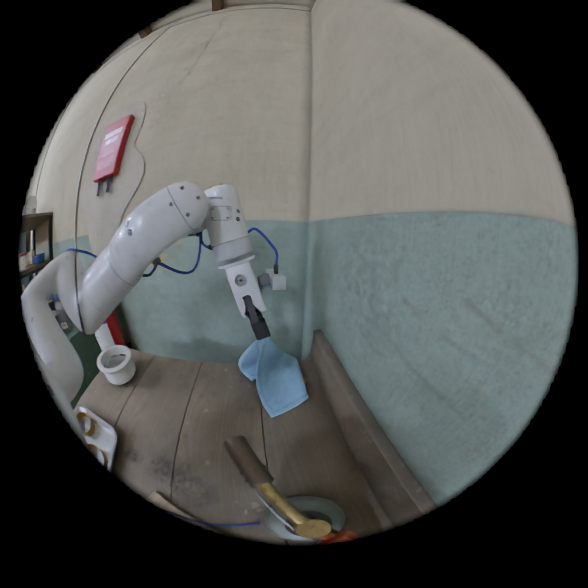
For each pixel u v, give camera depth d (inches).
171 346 21.42
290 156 20.14
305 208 21.92
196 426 7.35
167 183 17.38
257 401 11.25
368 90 6.54
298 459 6.17
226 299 21.96
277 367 15.04
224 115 16.91
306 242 22.56
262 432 8.28
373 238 8.45
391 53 3.24
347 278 11.43
